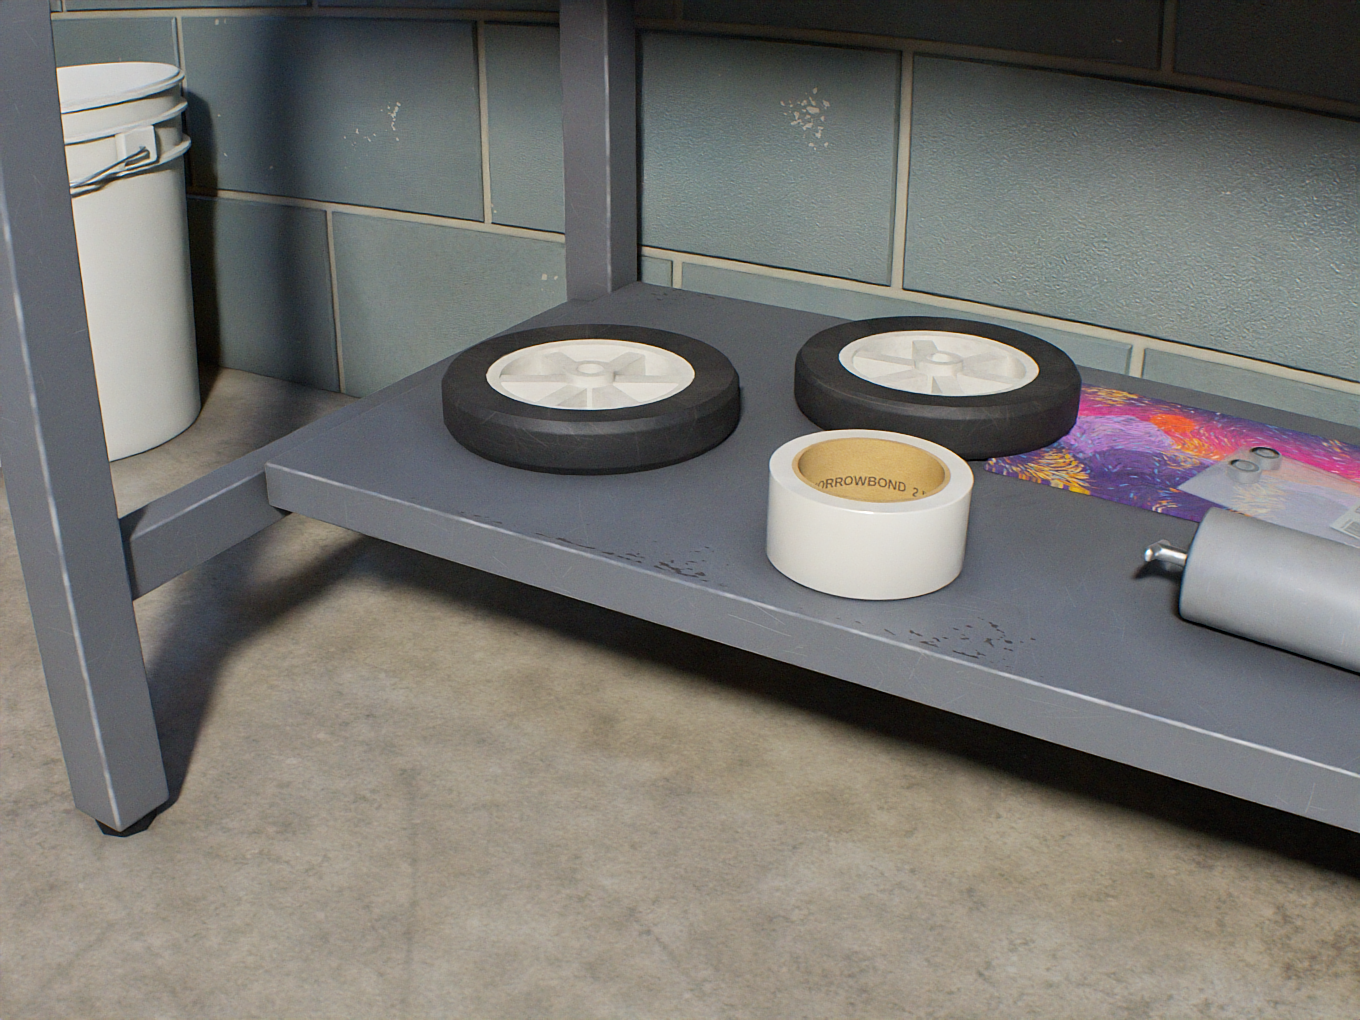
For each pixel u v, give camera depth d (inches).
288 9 54.19
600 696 39.23
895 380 35.16
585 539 30.34
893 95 41.58
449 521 31.69
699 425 33.45
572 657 41.10
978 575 28.32
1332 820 22.05
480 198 52.39
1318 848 31.33
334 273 58.38
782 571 28.57
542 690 39.60
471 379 35.52
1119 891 30.75
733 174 45.92
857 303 45.20
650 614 29.37
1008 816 33.57
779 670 40.06
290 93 55.64
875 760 35.99
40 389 28.45
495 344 37.78
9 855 33.42
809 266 45.66
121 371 53.68
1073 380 34.01
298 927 31.12
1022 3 38.04
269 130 57.09
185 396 57.13
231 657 41.65
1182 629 26.04
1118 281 39.75
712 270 47.90
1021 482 32.23
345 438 35.76
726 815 34.28
